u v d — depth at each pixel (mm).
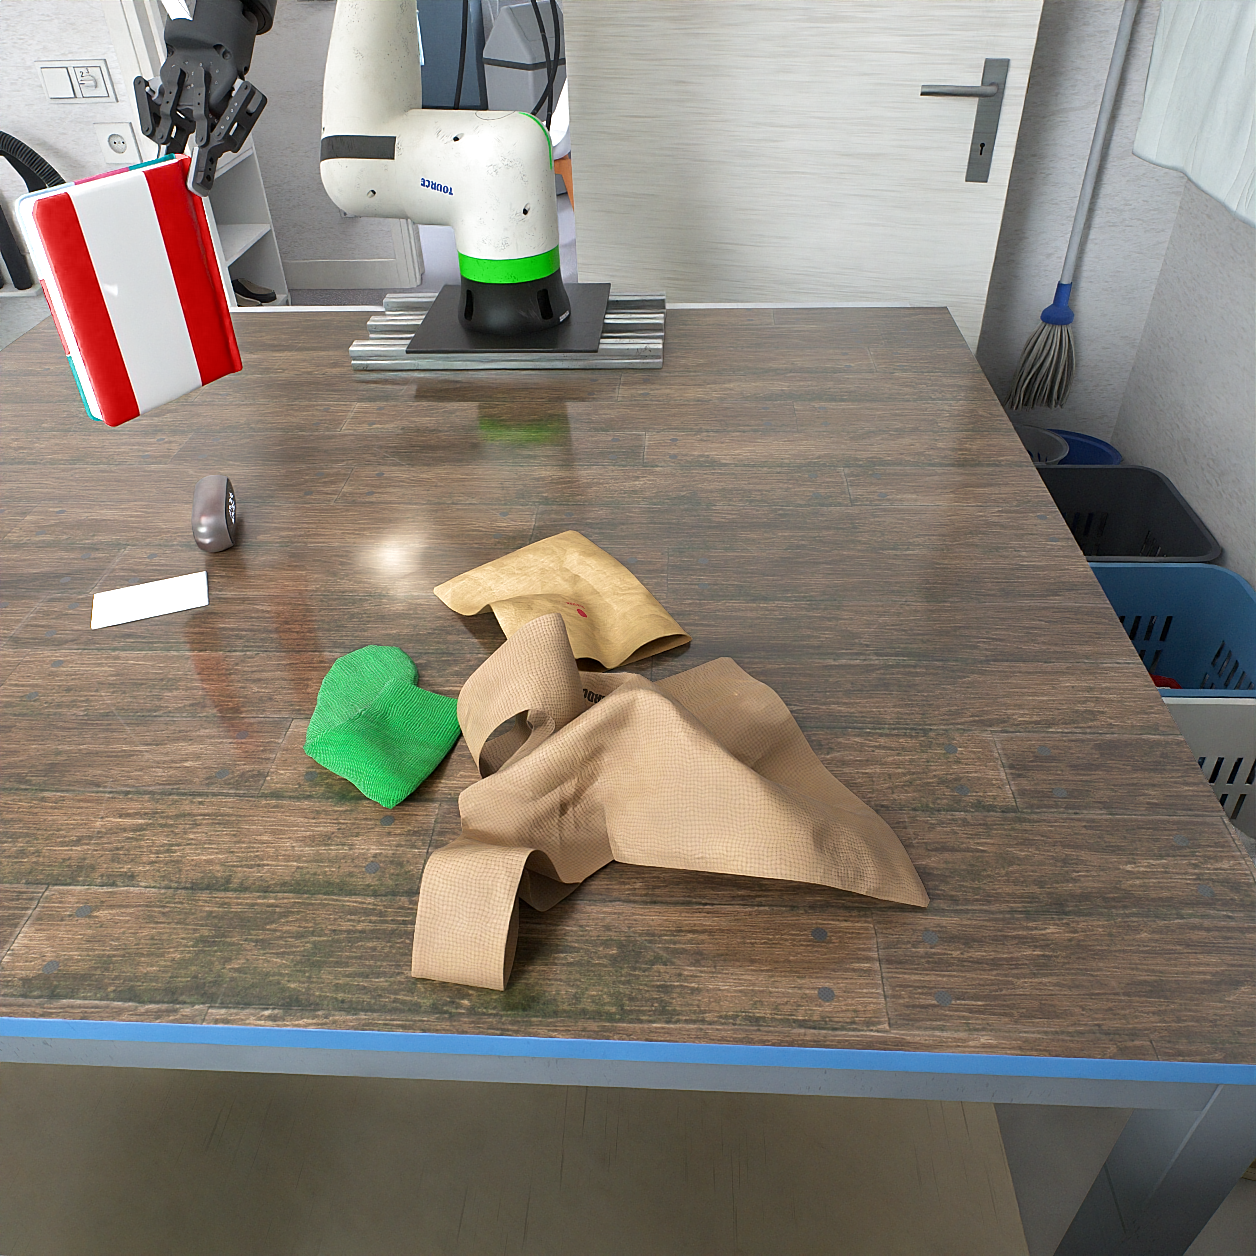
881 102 1871
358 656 846
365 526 1028
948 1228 1064
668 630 853
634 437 1169
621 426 1192
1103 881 652
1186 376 2133
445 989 603
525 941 628
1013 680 811
